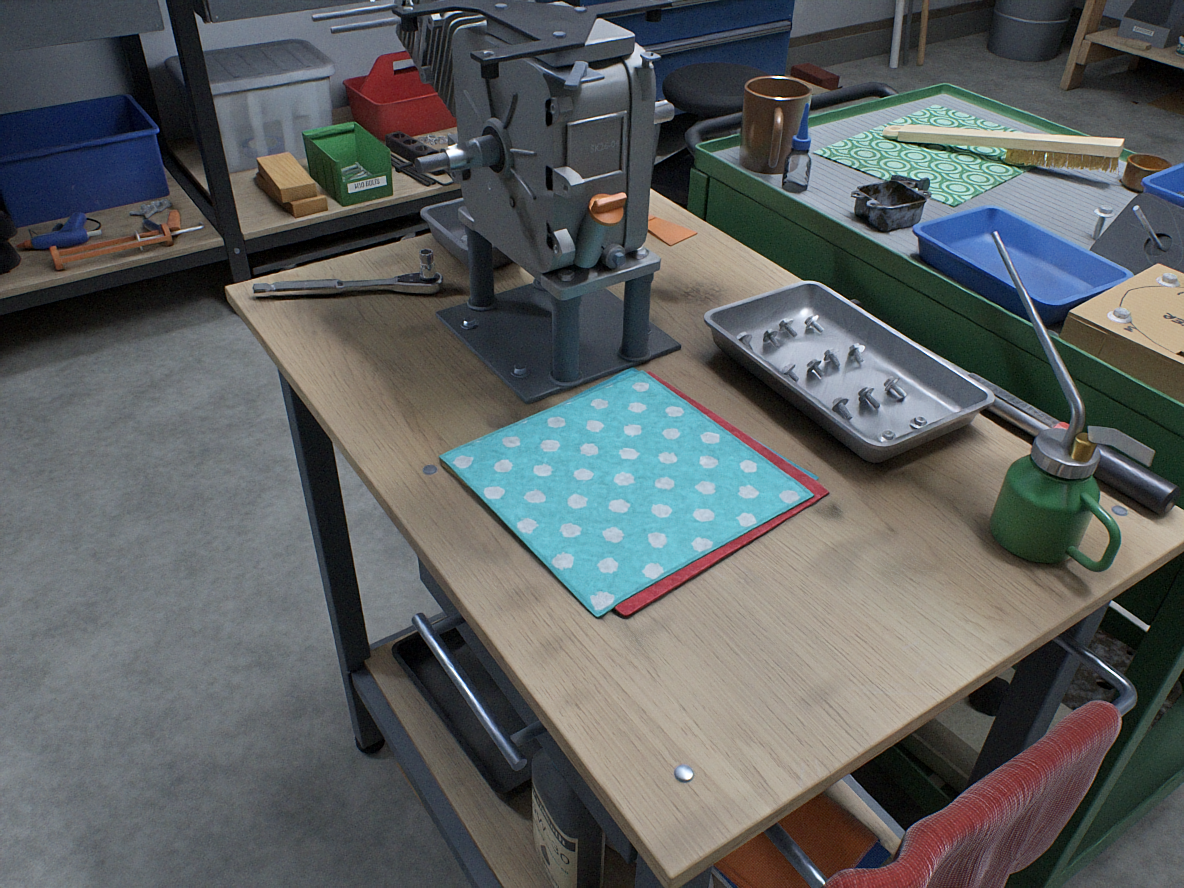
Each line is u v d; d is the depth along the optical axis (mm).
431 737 1329
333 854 1421
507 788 1221
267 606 1786
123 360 2390
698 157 1269
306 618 1766
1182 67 3691
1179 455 863
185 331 2498
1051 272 1046
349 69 3126
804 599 739
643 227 888
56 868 1395
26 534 1916
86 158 2439
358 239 2711
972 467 865
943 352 1044
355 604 1358
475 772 1288
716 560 762
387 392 933
